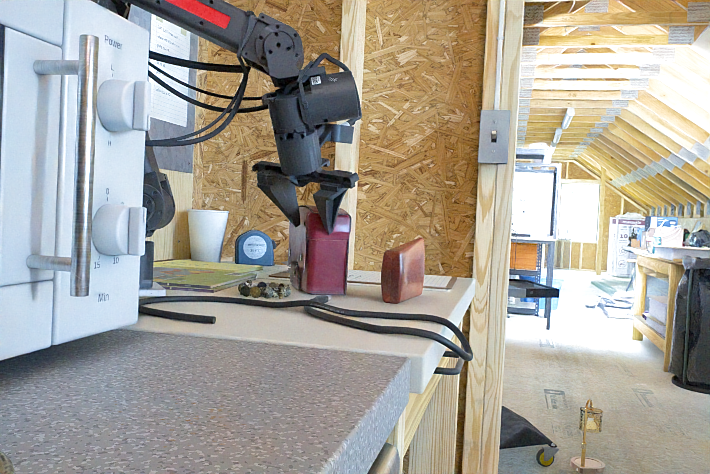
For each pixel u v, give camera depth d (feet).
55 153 1.544
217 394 1.414
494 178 4.704
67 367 1.578
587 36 18.051
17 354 1.462
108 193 1.752
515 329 21.162
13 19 1.394
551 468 9.331
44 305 1.536
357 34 4.923
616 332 21.565
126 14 3.025
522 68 22.315
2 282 1.405
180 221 4.810
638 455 10.040
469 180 4.997
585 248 49.657
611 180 48.069
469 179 4.997
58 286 1.584
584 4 18.056
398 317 2.535
